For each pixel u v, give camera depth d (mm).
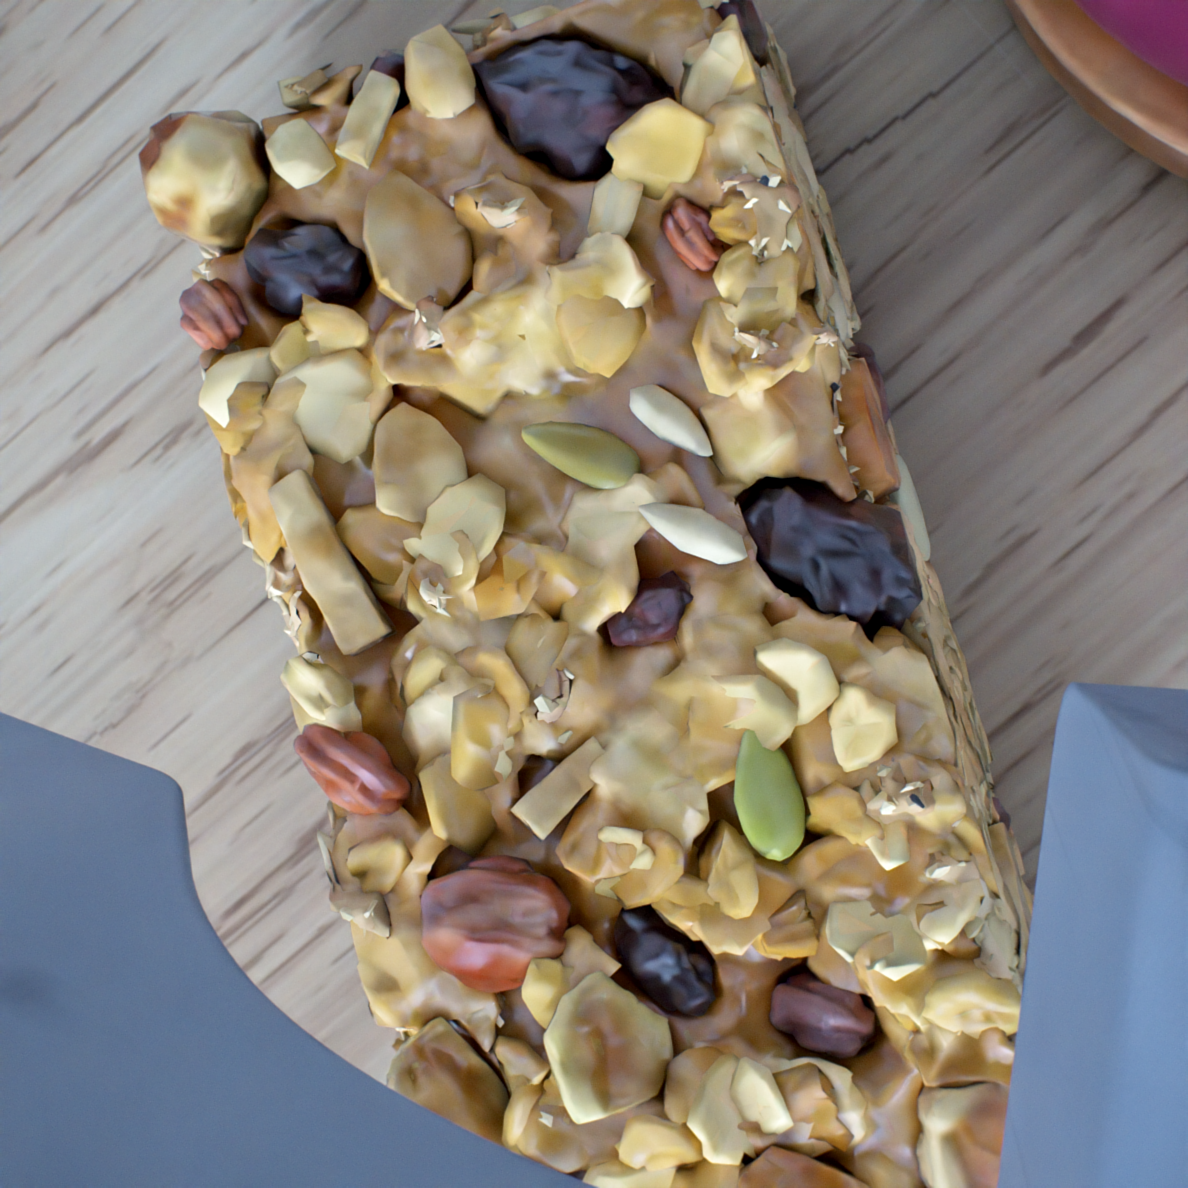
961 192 248
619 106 219
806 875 213
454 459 222
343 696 223
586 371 221
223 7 267
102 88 269
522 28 225
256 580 263
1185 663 241
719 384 215
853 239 250
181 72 267
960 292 248
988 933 209
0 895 96
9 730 126
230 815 263
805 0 252
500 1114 220
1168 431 243
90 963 88
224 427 226
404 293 222
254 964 262
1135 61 223
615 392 221
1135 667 242
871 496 222
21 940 90
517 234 220
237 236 232
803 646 212
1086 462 244
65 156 270
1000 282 247
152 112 268
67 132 270
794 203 214
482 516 220
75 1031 82
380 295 226
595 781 217
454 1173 75
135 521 267
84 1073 80
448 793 220
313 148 224
